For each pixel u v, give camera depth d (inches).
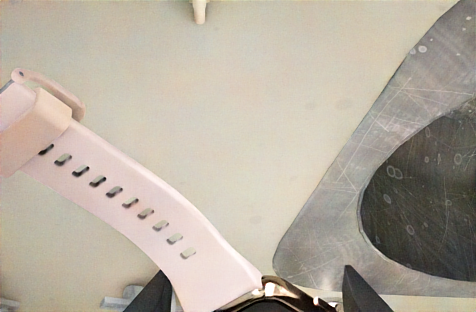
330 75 11.96
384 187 19.64
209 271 6.46
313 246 17.14
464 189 21.91
